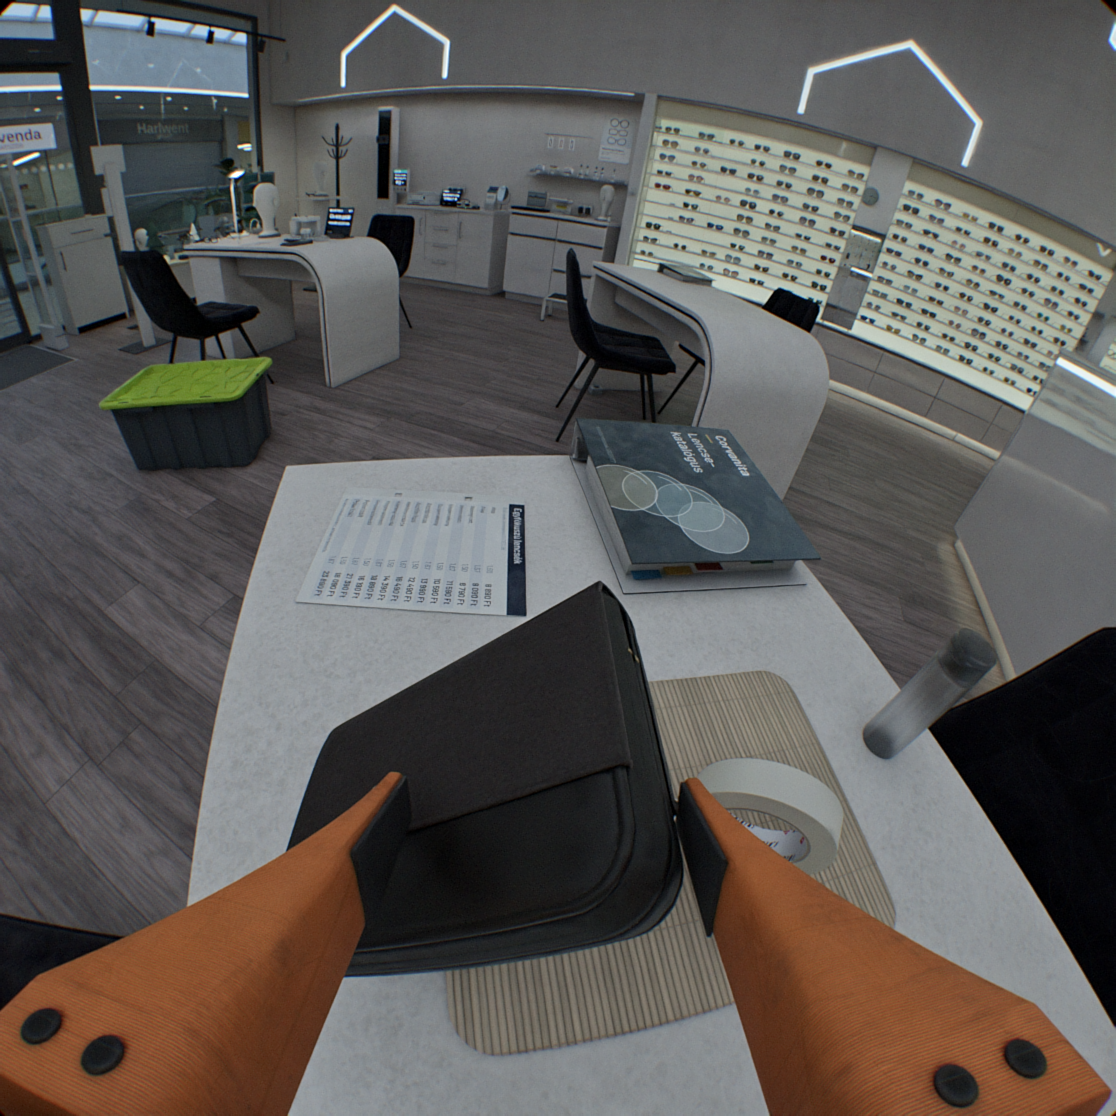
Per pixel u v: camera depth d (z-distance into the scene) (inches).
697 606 18.34
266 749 11.67
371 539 18.57
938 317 129.03
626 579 18.78
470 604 16.79
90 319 122.38
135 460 65.98
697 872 3.32
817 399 70.32
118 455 70.04
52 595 45.87
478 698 5.22
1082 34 59.67
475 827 3.84
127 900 26.51
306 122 169.59
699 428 25.44
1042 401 61.82
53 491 60.31
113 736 35.94
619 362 78.34
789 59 97.74
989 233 107.10
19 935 12.08
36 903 23.75
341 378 98.62
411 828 4.19
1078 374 53.55
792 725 14.51
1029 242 102.51
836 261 133.91
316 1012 2.05
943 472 116.59
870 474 103.61
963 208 106.76
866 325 141.57
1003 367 122.86
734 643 17.13
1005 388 130.25
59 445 70.40
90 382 92.51
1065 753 17.06
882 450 118.11
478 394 101.85
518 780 3.99
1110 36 56.18
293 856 2.62
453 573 17.81
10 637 40.13
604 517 21.30
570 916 2.97
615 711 4.07
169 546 55.79
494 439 87.14
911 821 12.17
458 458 24.05
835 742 14.27
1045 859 16.06
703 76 109.40
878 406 149.68
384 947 3.47
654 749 4.15
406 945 3.39
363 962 3.70
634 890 3.01
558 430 93.19
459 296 174.89
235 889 2.19
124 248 92.14
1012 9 64.71
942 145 94.94
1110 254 88.30
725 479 22.22
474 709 5.11
